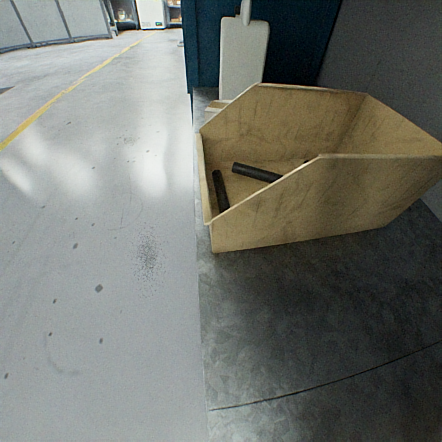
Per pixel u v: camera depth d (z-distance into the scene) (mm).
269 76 712
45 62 1926
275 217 217
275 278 248
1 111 986
